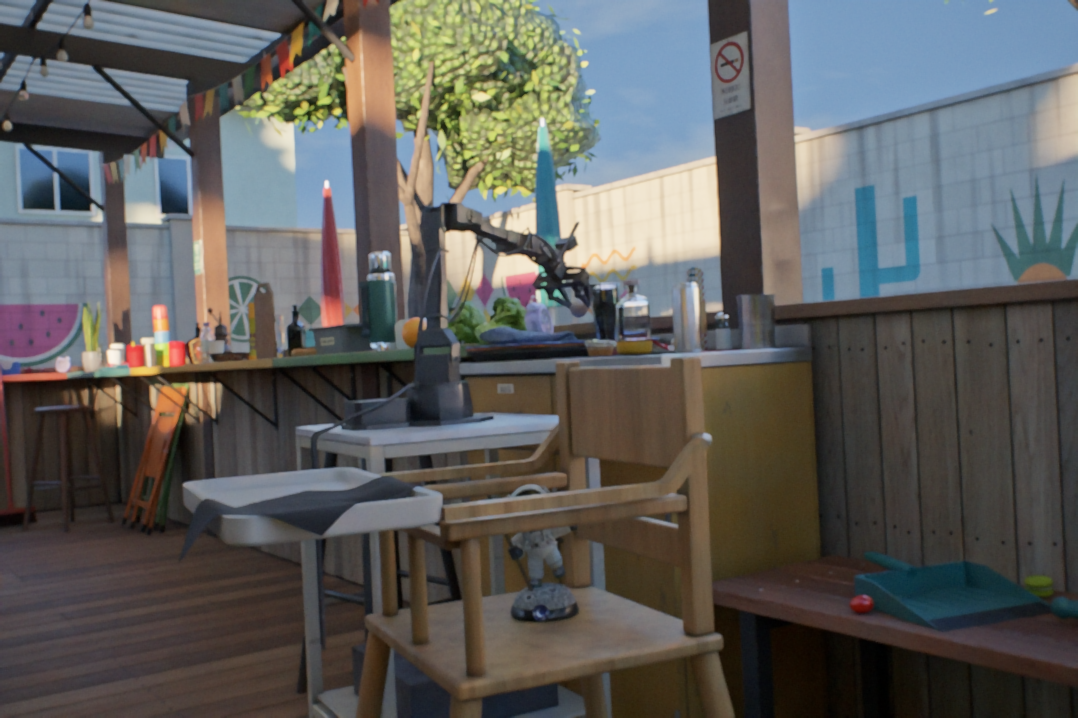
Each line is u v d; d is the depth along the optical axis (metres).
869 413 2.215
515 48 11.132
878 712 2.129
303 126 11.631
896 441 2.164
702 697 1.262
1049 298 1.867
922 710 2.138
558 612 1.362
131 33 5.689
